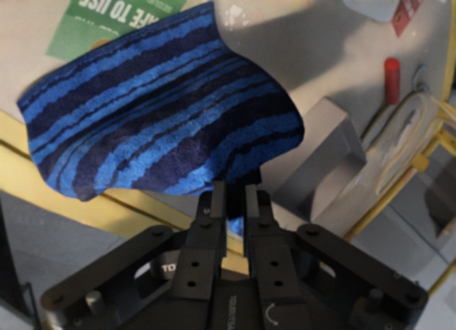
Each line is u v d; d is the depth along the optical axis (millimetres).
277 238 123
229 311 92
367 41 397
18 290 389
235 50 287
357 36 377
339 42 364
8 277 384
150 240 123
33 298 1353
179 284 95
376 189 867
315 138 402
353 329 83
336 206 751
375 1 287
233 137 166
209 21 245
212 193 166
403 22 412
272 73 334
